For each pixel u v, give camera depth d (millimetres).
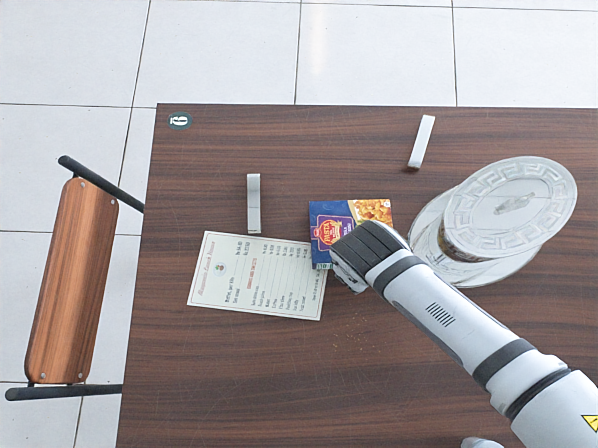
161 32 1994
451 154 1020
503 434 864
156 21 2010
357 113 1047
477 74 1939
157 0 2040
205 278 942
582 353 904
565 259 955
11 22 2007
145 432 864
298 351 905
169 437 862
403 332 915
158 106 1052
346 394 883
